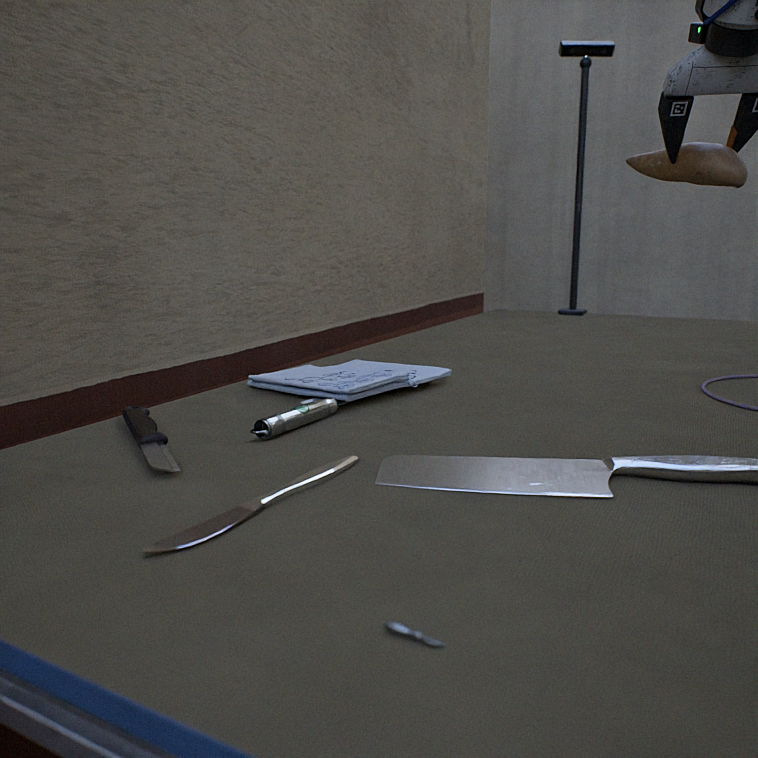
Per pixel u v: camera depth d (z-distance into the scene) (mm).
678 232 2944
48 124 640
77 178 675
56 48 640
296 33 1009
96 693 270
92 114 685
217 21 846
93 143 689
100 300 715
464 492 474
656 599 330
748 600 329
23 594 338
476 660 283
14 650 295
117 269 733
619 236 3054
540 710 252
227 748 236
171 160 793
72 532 411
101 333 720
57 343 670
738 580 348
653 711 251
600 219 3075
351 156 1201
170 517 433
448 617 316
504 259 3307
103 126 699
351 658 285
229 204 899
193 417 683
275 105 976
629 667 278
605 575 355
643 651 288
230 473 516
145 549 379
